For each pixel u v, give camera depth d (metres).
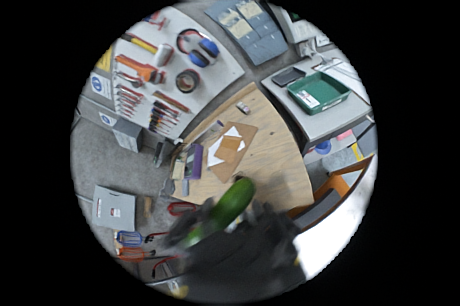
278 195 0.190
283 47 0.147
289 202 0.161
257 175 0.258
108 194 0.291
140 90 0.288
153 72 0.211
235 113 0.453
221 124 0.471
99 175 0.286
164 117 0.486
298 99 0.177
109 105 0.259
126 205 0.411
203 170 0.480
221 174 0.353
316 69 0.131
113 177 0.433
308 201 0.126
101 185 0.277
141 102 0.359
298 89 0.197
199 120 0.645
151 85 0.292
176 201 0.970
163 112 0.482
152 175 0.854
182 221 0.070
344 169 0.210
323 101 0.127
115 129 0.357
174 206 0.914
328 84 0.103
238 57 0.260
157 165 0.821
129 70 0.156
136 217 0.477
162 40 0.114
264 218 0.079
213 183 0.387
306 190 0.141
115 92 0.203
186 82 0.337
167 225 0.709
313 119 0.155
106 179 0.351
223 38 0.174
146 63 0.176
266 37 0.128
